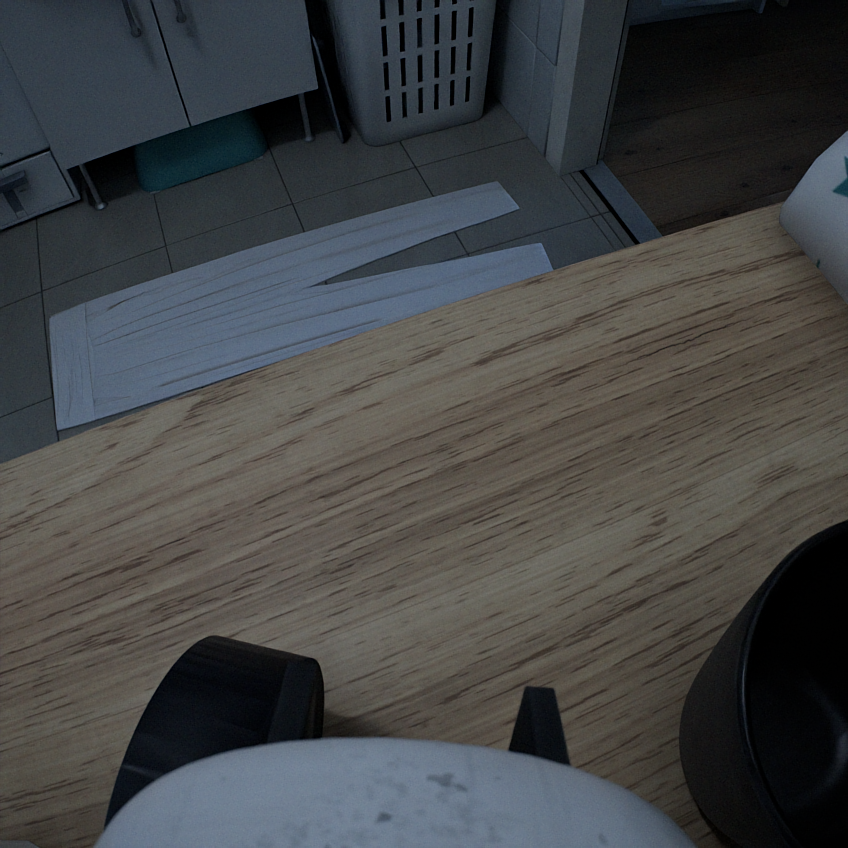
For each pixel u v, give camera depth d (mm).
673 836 67
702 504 245
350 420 264
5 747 207
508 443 258
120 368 1367
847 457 252
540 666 220
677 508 244
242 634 226
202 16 1275
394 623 227
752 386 268
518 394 268
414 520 244
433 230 1522
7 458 1280
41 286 1490
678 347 277
